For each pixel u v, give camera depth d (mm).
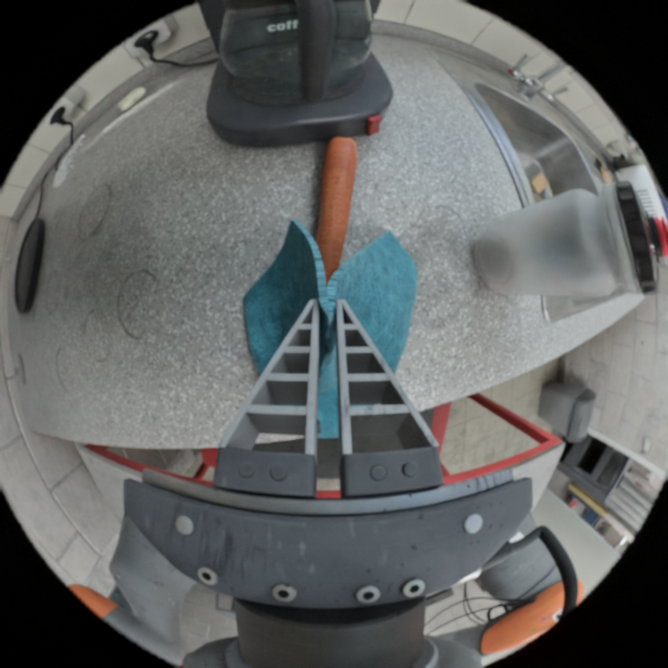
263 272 185
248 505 54
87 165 136
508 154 176
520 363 214
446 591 711
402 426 78
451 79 157
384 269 156
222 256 181
